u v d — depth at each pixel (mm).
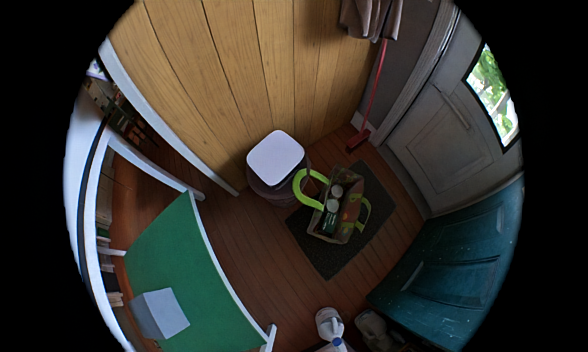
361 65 585
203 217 860
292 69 431
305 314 640
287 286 713
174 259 539
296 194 565
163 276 487
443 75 309
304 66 444
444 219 564
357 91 796
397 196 895
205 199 903
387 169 975
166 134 296
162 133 283
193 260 550
